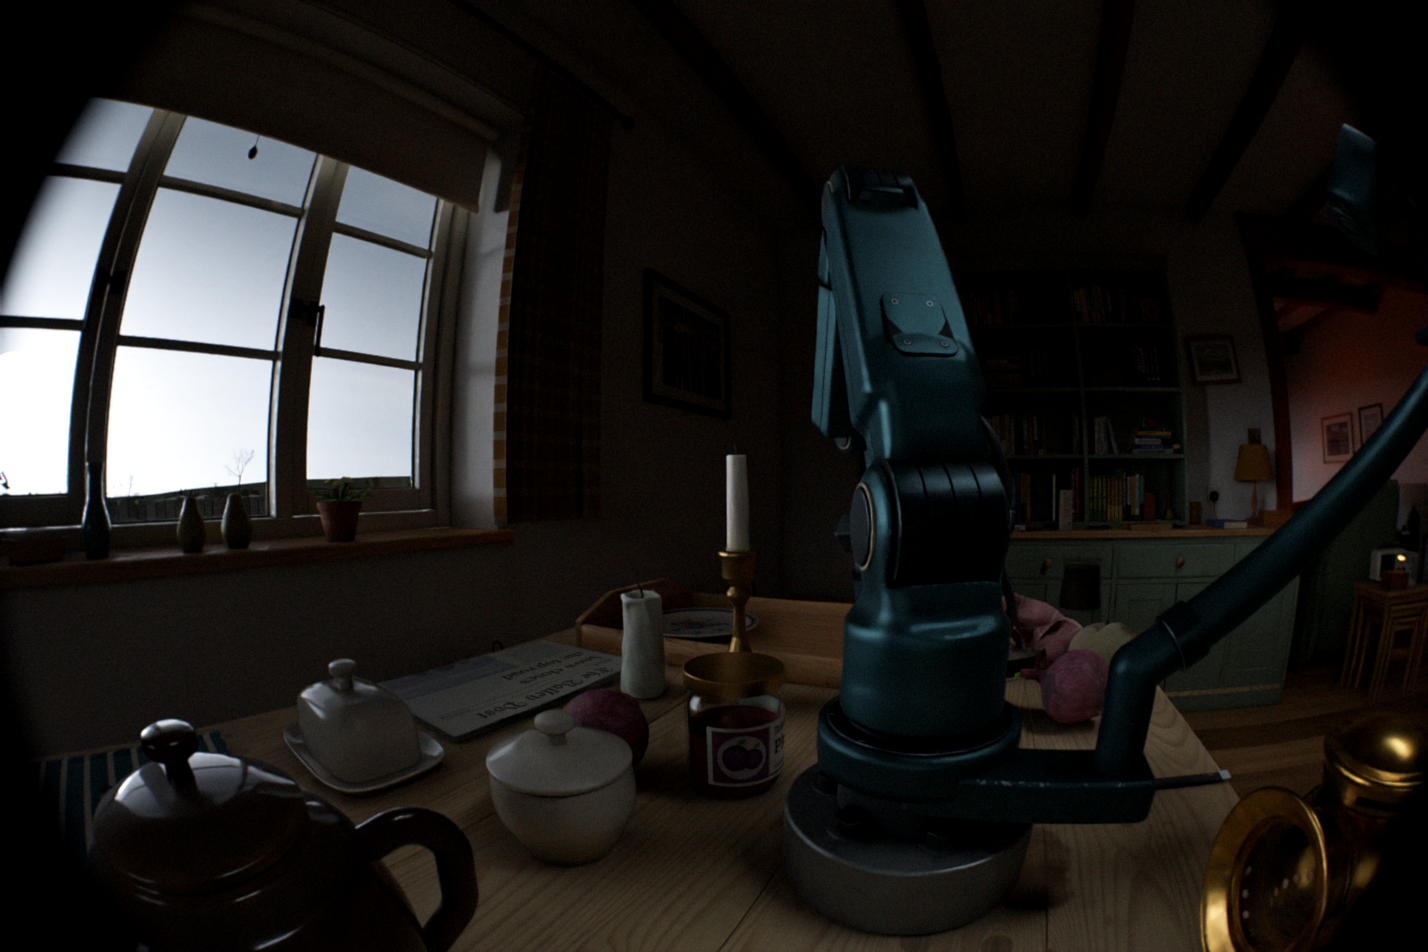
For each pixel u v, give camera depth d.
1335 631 1.481
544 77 1.112
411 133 1.007
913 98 1.600
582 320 1.316
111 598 0.427
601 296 1.375
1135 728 0.186
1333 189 0.144
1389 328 1.911
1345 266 1.382
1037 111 1.524
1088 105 1.394
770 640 0.775
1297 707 1.334
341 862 0.113
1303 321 3.258
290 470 0.908
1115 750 0.190
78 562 0.374
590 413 1.347
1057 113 1.502
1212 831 0.208
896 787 0.224
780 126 1.863
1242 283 1.788
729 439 2.363
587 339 1.346
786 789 0.375
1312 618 1.560
